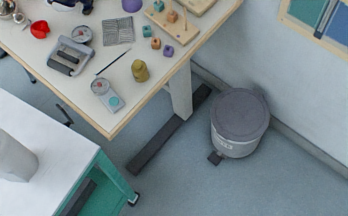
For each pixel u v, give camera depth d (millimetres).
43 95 2018
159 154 1835
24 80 2066
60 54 1174
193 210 1712
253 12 1305
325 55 1214
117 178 1326
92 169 1598
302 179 1736
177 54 1169
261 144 1820
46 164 1049
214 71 1864
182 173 1787
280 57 1392
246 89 1634
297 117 1635
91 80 1151
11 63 2120
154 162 1819
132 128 1902
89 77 1156
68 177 1029
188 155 1822
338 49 1124
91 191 1537
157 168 1806
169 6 1224
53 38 1228
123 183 1414
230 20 1438
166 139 1819
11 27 1259
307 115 1566
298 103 1544
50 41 1224
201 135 1861
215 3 1242
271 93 1636
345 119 1400
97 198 1543
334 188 1709
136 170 1763
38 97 2015
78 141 1071
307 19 1107
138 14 1245
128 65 1165
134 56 1177
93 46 1204
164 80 1136
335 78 1265
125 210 1733
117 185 1406
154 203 1737
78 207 1492
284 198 1706
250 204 1705
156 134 1832
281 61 1407
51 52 1182
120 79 1146
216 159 1765
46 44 1220
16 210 1000
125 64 1167
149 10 1222
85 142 1068
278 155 1791
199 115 1906
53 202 1003
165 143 1856
